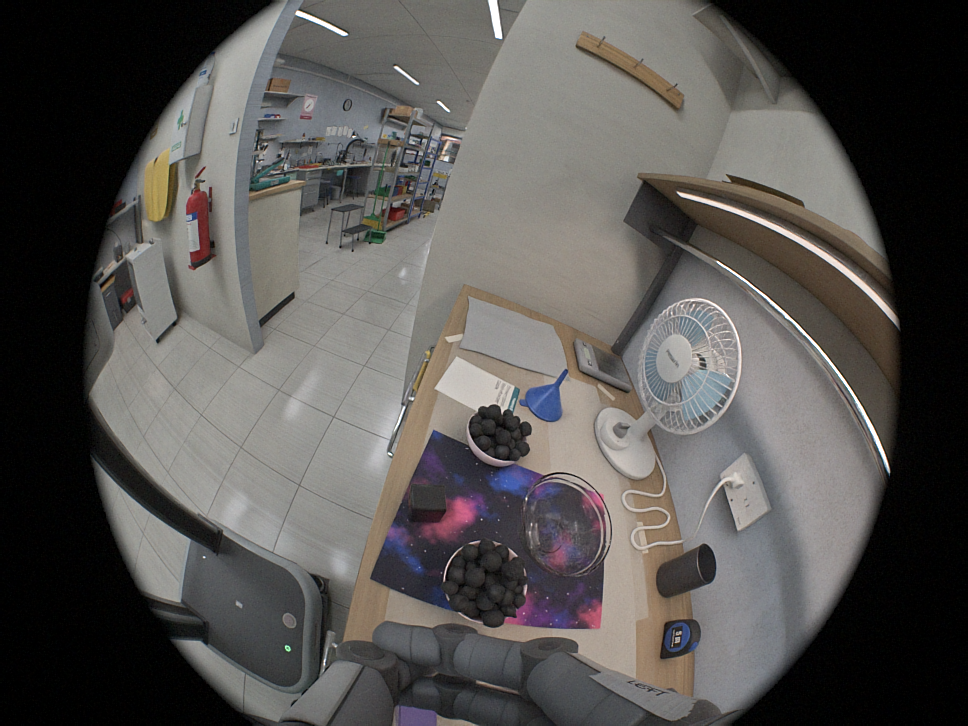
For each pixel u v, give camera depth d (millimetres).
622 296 802
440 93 3497
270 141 1799
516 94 448
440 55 1691
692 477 420
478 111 490
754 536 211
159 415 505
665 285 682
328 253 2286
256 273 1073
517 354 609
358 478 1003
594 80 380
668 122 404
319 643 365
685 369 333
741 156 304
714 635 161
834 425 113
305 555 659
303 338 1406
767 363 294
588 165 561
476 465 372
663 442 549
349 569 710
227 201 560
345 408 1219
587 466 445
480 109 486
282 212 1081
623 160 528
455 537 284
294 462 901
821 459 127
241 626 209
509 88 437
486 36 1139
